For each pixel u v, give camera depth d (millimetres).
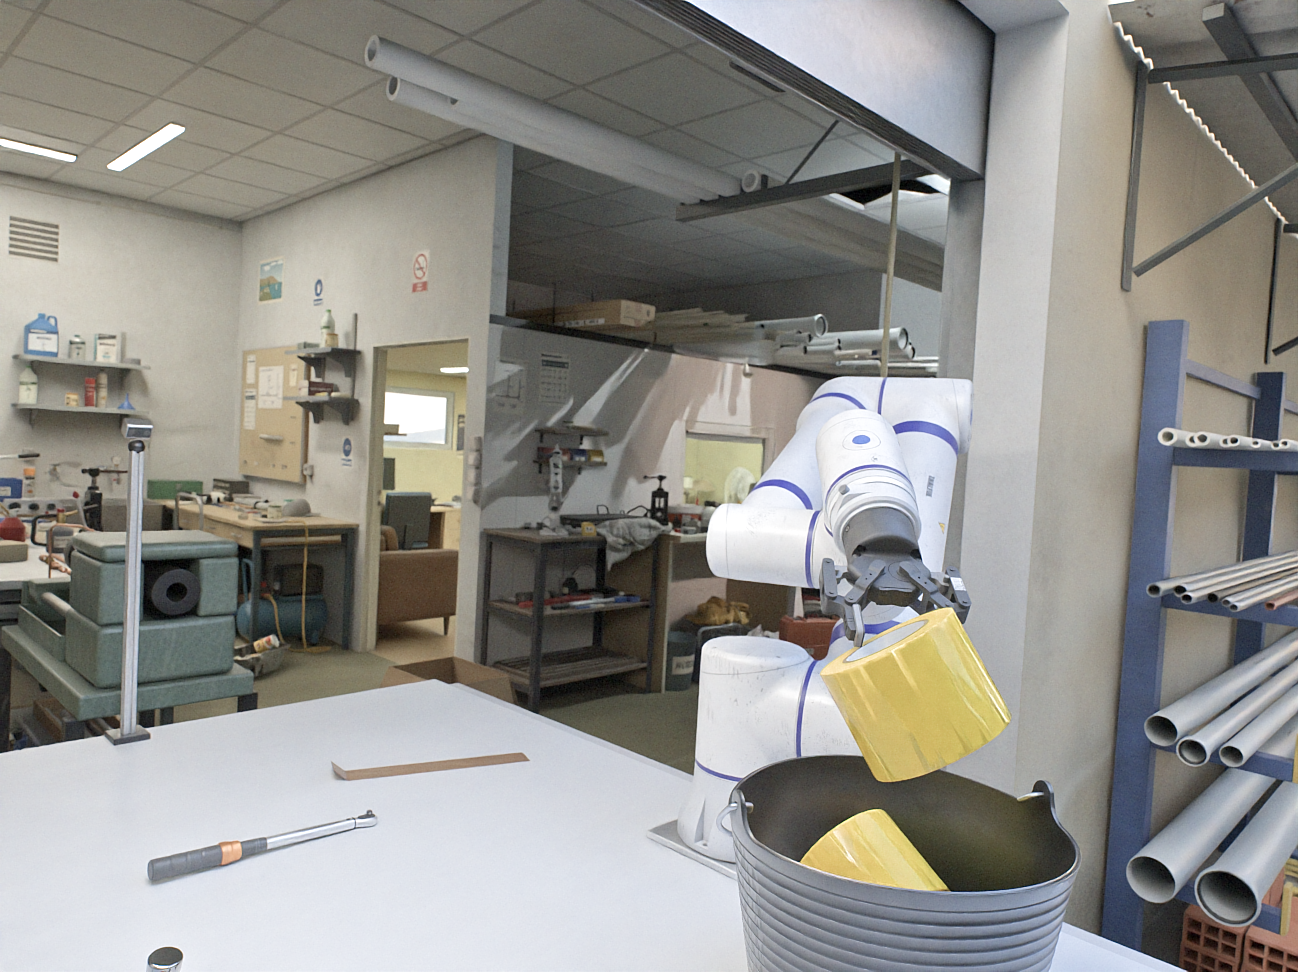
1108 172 2025
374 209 5452
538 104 2082
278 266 6439
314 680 4846
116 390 6395
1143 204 2215
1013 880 933
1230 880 2197
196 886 1107
